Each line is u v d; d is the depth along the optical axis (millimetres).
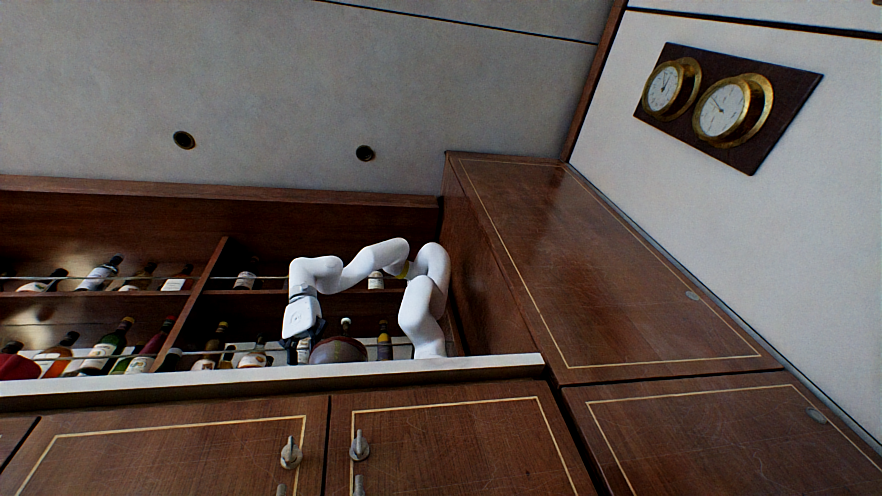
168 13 1244
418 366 672
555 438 618
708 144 1027
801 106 818
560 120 1723
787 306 845
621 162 1392
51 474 478
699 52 1057
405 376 666
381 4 1329
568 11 1444
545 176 1588
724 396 743
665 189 1188
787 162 848
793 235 835
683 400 720
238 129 1510
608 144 1466
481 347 1167
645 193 1272
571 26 1480
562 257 1080
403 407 624
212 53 1335
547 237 1163
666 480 587
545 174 1608
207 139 1514
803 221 816
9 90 1302
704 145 1039
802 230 818
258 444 543
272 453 536
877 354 697
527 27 1455
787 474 625
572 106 1690
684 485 585
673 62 1081
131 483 482
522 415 644
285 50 1367
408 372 660
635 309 931
